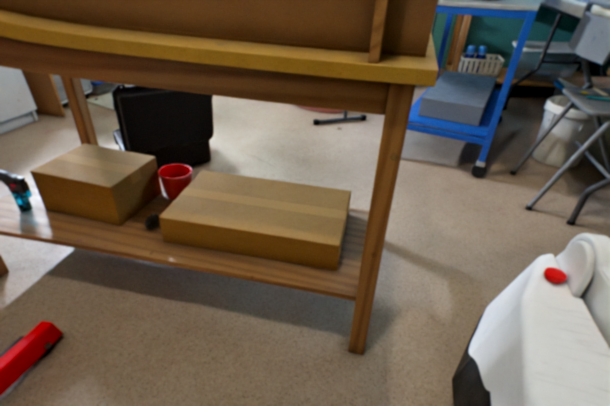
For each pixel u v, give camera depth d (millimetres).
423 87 3380
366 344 1167
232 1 746
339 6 709
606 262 815
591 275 803
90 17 838
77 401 1002
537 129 2652
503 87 1808
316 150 2269
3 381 994
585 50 1574
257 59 722
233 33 788
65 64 865
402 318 1255
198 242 1152
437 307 1300
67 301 1265
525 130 2631
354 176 2025
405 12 692
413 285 1380
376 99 753
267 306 1273
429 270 1448
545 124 2169
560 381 670
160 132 1795
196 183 1297
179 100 1752
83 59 849
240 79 793
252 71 779
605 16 1653
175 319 1218
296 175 2011
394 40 727
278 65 719
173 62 806
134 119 1700
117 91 1638
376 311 1274
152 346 1136
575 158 1656
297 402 1013
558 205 1860
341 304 1292
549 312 793
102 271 1381
